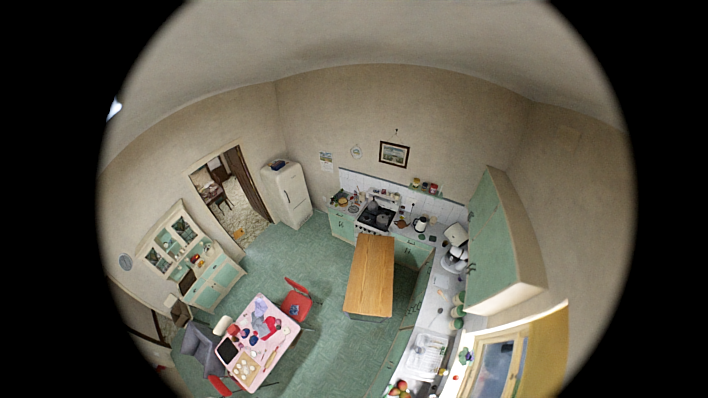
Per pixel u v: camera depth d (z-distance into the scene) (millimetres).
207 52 247
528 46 172
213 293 1554
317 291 2280
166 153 829
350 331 1817
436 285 1566
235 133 1806
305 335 1693
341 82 1658
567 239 372
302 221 3300
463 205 1967
